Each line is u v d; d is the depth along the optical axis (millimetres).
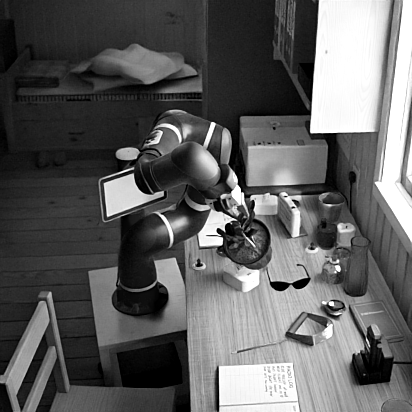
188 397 2201
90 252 3328
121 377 2154
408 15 1960
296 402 1562
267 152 2625
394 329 1859
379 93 2129
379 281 2115
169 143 1670
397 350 1797
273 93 3052
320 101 2087
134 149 1971
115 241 3454
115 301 2143
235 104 3026
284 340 1792
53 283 3040
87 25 5016
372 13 2001
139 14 5089
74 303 2916
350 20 1993
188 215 2067
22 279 3038
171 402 1873
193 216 2070
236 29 2872
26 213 3629
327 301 1990
